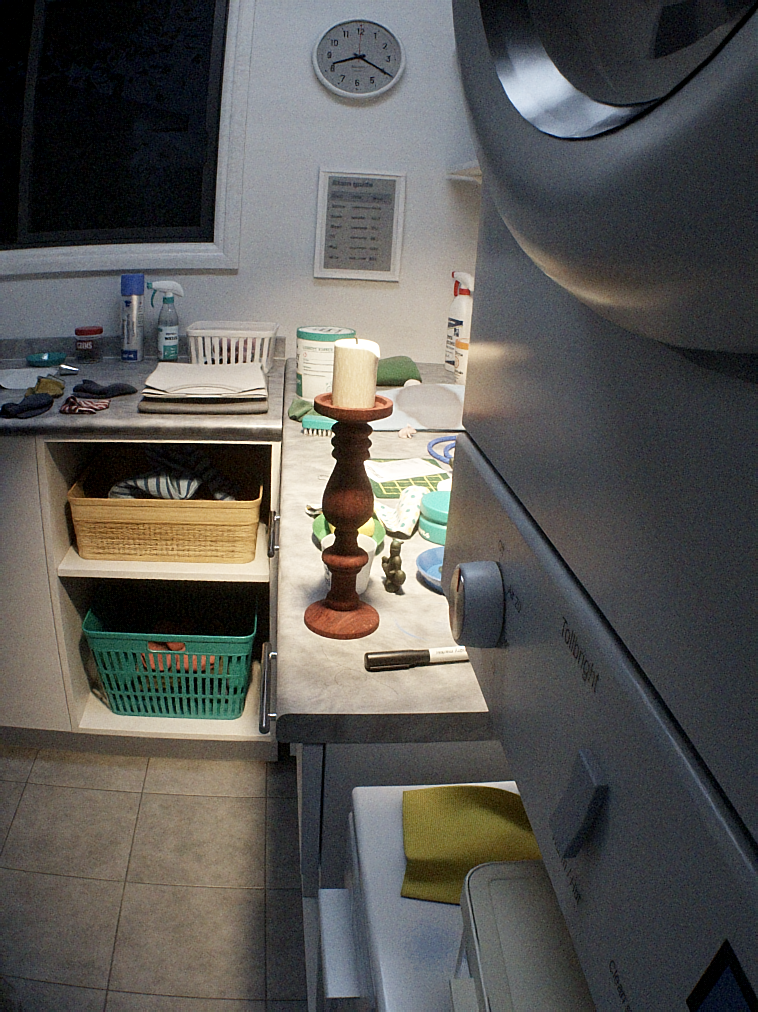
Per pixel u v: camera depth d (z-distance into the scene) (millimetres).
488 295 448
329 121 1887
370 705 660
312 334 1595
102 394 1625
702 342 161
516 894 374
